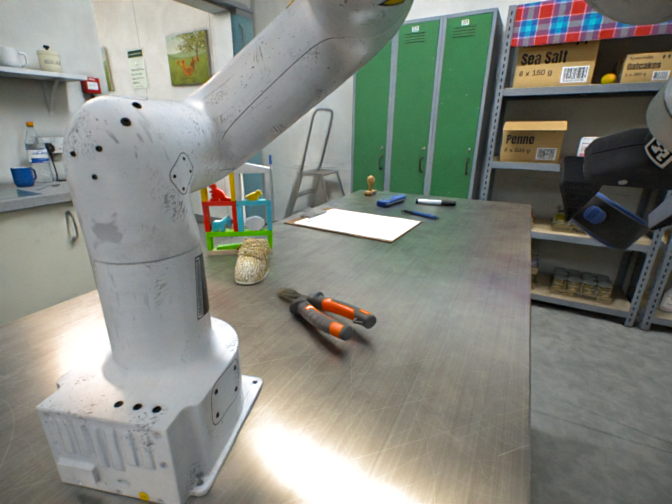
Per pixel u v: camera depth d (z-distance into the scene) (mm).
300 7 286
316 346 442
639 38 2058
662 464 1268
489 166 2245
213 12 3049
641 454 1306
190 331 278
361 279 634
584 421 1452
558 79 2004
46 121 2000
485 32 2052
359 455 295
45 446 304
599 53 2161
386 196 1376
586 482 1204
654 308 2038
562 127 1956
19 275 1548
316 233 905
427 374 391
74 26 2043
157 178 231
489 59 2080
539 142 2101
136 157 220
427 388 371
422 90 2310
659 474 1231
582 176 315
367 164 2647
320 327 452
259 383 371
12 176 1756
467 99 2197
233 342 321
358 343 447
